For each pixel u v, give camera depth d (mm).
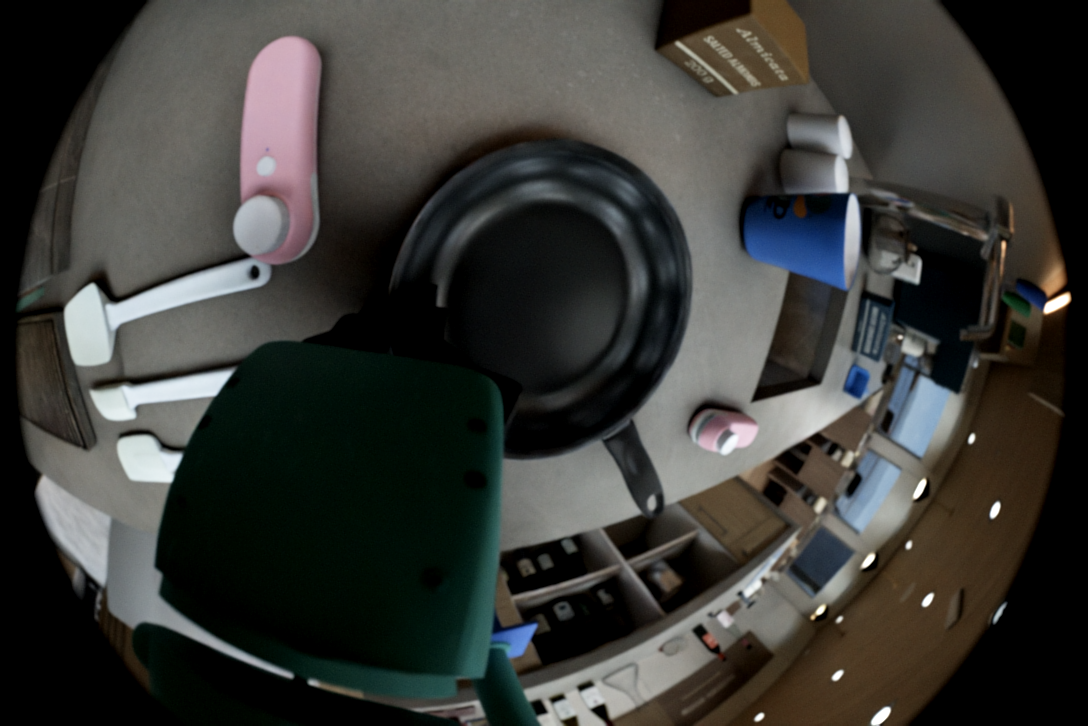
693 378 320
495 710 340
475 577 56
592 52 169
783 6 98
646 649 979
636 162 213
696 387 328
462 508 67
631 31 169
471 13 131
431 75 143
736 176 254
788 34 109
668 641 1091
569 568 1740
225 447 54
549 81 169
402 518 59
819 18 130
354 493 59
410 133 154
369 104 137
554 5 144
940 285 542
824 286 525
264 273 141
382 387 91
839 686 744
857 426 2102
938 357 567
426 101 149
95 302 64
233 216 125
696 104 212
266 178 106
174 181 92
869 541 2800
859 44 124
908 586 1074
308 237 133
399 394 90
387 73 133
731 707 2095
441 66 143
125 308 88
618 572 1327
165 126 70
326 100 125
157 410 125
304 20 90
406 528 58
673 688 2675
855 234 210
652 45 179
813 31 158
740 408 390
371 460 68
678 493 403
